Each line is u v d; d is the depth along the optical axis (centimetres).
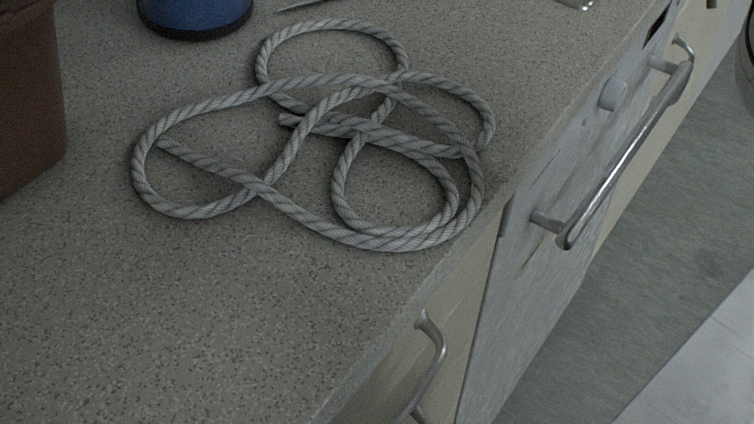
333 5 98.0
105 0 95.8
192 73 87.7
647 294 190.3
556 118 86.3
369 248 72.0
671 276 194.5
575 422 166.7
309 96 86.3
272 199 73.5
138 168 76.0
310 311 67.7
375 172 79.2
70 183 75.8
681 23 141.2
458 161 81.0
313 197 76.5
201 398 61.7
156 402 61.2
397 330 69.8
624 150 112.4
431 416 106.4
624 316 185.6
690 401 61.4
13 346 63.7
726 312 67.3
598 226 160.8
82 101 83.6
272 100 85.5
